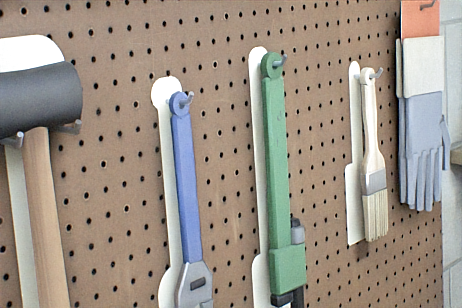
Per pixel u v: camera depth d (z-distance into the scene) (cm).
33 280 70.2
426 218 120.8
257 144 91.0
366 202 102.5
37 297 70.6
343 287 105.7
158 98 79.5
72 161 72.4
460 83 128.8
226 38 86.1
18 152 68.2
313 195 99.5
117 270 77.1
